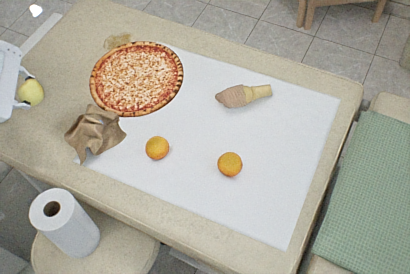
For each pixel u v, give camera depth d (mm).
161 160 1122
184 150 1135
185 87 1252
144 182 1089
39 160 1144
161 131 1172
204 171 1097
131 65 1301
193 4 2463
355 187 1029
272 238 992
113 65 1304
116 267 1157
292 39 2270
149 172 1104
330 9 2380
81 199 1113
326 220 987
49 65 1332
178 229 1019
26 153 1159
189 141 1149
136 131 1176
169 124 1183
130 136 1168
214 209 1039
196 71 1284
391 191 1017
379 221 978
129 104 1218
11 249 1573
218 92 1236
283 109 1191
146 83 1258
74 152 1152
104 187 1090
